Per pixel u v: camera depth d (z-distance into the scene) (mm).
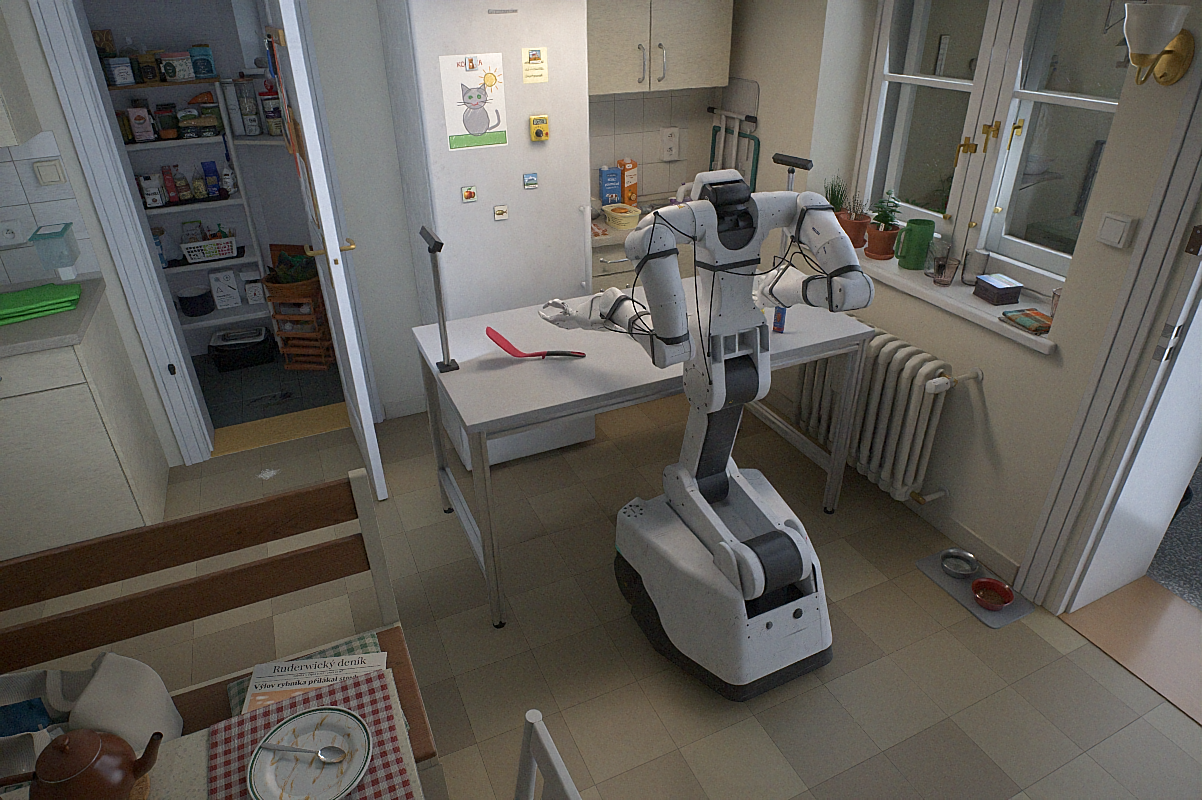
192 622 2380
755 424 3427
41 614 2411
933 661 2197
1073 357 2102
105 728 1296
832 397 2906
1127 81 1797
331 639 2314
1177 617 2312
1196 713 1995
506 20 2312
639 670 2193
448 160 2437
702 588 2011
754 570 1934
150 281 2818
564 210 2694
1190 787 1810
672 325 1743
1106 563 2290
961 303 2413
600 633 2324
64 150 2514
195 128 3492
